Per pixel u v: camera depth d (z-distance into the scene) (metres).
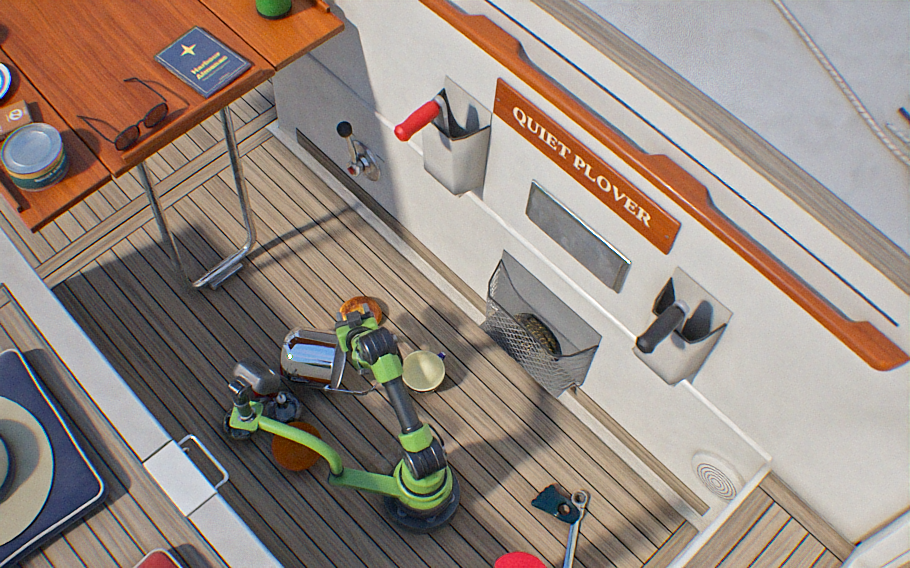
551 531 2.222
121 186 2.651
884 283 1.332
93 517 1.750
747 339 1.679
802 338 1.556
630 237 1.768
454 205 2.236
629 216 1.715
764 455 1.856
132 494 1.778
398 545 2.188
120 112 1.874
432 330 2.473
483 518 2.230
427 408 2.364
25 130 1.773
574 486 2.280
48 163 1.731
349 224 2.623
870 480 1.639
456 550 2.188
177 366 2.384
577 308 2.090
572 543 2.200
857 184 1.395
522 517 2.236
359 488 2.109
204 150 2.727
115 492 1.778
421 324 2.481
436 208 2.318
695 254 1.647
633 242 1.771
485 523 2.225
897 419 1.485
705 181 1.508
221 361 2.398
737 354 1.731
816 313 1.410
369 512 2.224
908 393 1.428
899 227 1.360
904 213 1.373
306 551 2.168
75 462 1.751
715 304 1.684
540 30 1.590
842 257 1.370
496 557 2.185
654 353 1.805
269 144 2.748
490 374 2.419
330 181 2.699
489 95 1.834
